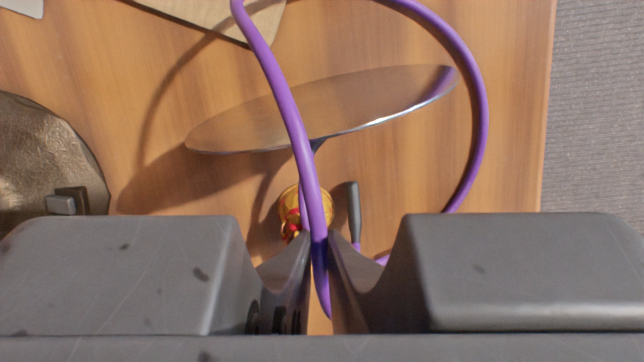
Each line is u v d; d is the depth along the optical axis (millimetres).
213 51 253
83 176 275
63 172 270
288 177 281
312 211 135
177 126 272
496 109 257
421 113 261
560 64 963
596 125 1010
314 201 134
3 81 267
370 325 62
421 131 265
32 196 267
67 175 272
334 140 270
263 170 280
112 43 254
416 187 279
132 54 256
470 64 243
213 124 209
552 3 235
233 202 290
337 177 279
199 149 170
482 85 247
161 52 255
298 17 244
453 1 236
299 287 100
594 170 1052
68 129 267
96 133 276
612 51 948
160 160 281
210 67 257
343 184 281
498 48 244
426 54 248
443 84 171
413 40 245
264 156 276
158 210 295
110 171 286
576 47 948
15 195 264
